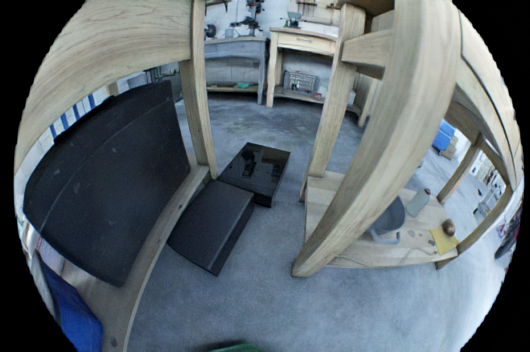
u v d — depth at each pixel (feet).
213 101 5.923
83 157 0.488
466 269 1.054
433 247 1.210
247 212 2.009
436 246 1.210
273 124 4.423
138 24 0.390
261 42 3.980
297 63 5.660
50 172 0.222
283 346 1.018
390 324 1.011
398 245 1.310
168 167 1.460
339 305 1.348
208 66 6.228
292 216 2.255
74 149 0.403
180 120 4.478
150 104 0.997
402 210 1.426
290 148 3.547
